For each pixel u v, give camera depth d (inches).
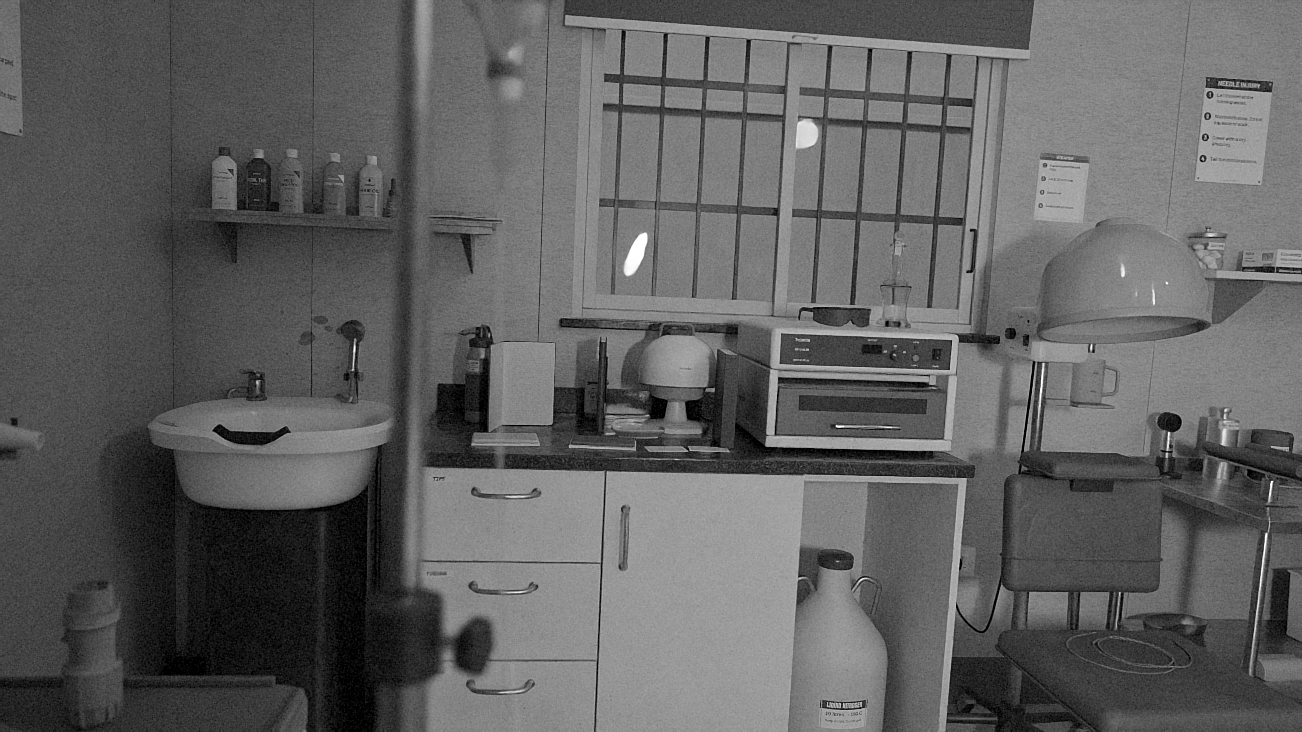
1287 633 103.70
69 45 72.32
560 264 97.42
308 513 80.74
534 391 88.65
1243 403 107.36
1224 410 102.22
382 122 93.98
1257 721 66.08
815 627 88.74
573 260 97.52
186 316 94.10
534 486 75.79
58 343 72.22
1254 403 107.50
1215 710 66.40
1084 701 67.66
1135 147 102.56
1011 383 104.13
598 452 77.29
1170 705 66.71
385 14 92.86
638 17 94.81
